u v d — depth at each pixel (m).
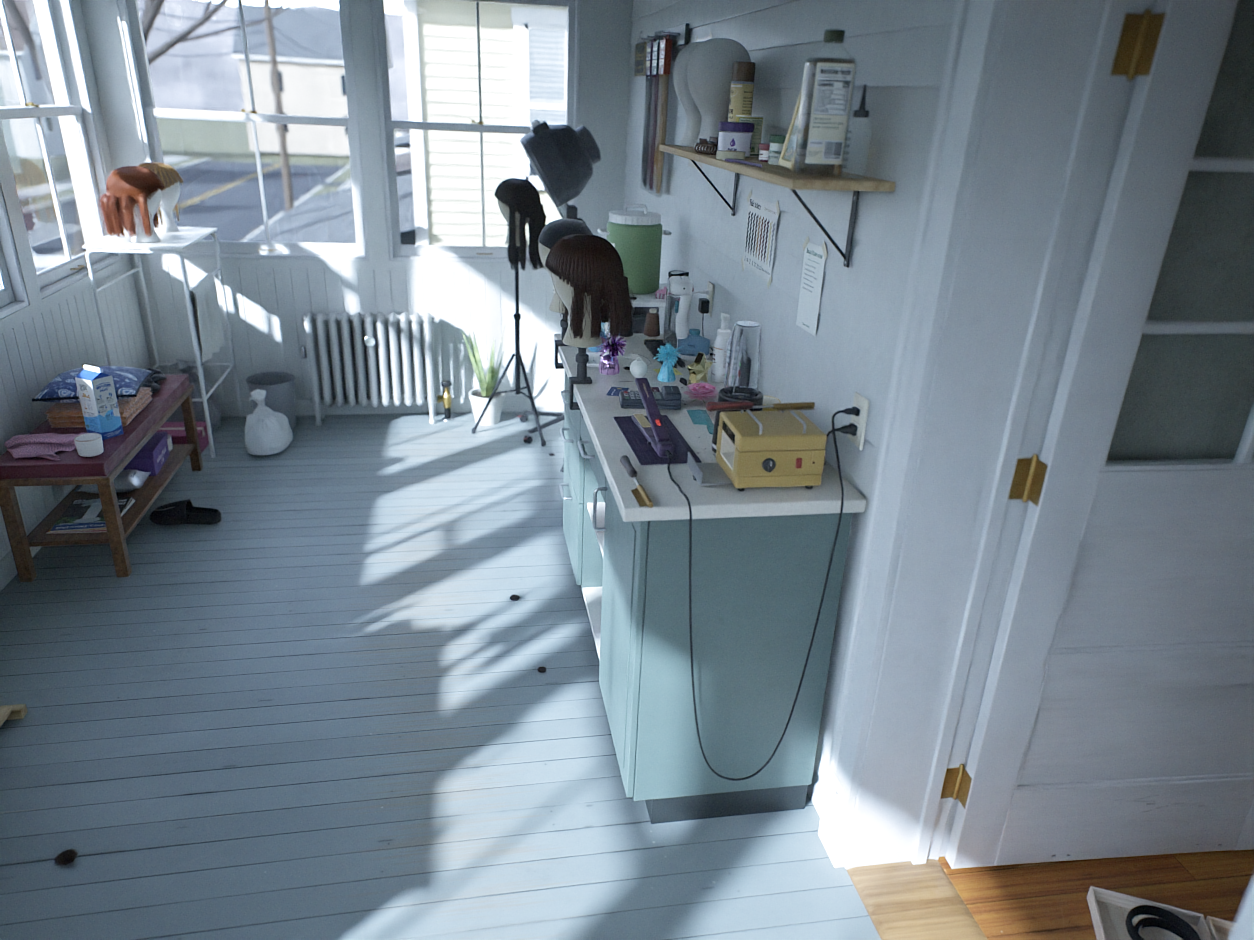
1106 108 1.522
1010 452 1.748
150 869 2.077
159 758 2.410
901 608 1.870
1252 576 1.933
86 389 3.206
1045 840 2.157
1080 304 1.643
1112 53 1.475
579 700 2.701
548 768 2.425
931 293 1.638
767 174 1.898
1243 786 2.172
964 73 1.518
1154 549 1.870
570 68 4.557
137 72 4.215
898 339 1.741
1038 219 1.579
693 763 2.188
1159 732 2.081
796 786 2.291
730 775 2.224
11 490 3.088
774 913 2.027
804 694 2.163
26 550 3.177
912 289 1.690
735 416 2.032
